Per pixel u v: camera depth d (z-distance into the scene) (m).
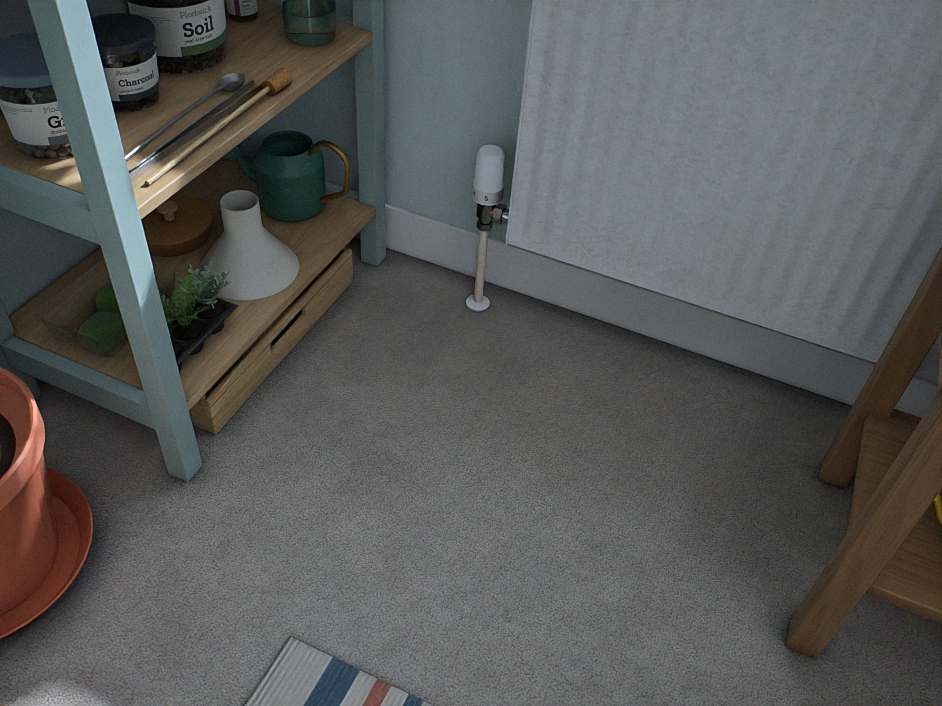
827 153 1.050
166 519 1.155
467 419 1.315
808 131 1.043
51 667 1.002
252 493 1.193
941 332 1.141
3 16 1.085
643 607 1.106
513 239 1.340
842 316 1.182
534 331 1.466
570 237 1.292
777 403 1.380
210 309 1.206
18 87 0.893
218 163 1.537
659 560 1.157
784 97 1.030
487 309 1.498
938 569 0.986
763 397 1.388
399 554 1.139
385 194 1.532
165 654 1.022
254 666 1.018
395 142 1.449
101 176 0.852
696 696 1.026
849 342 1.204
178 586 1.086
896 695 1.043
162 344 1.035
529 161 1.245
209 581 1.094
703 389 1.392
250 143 1.593
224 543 1.134
